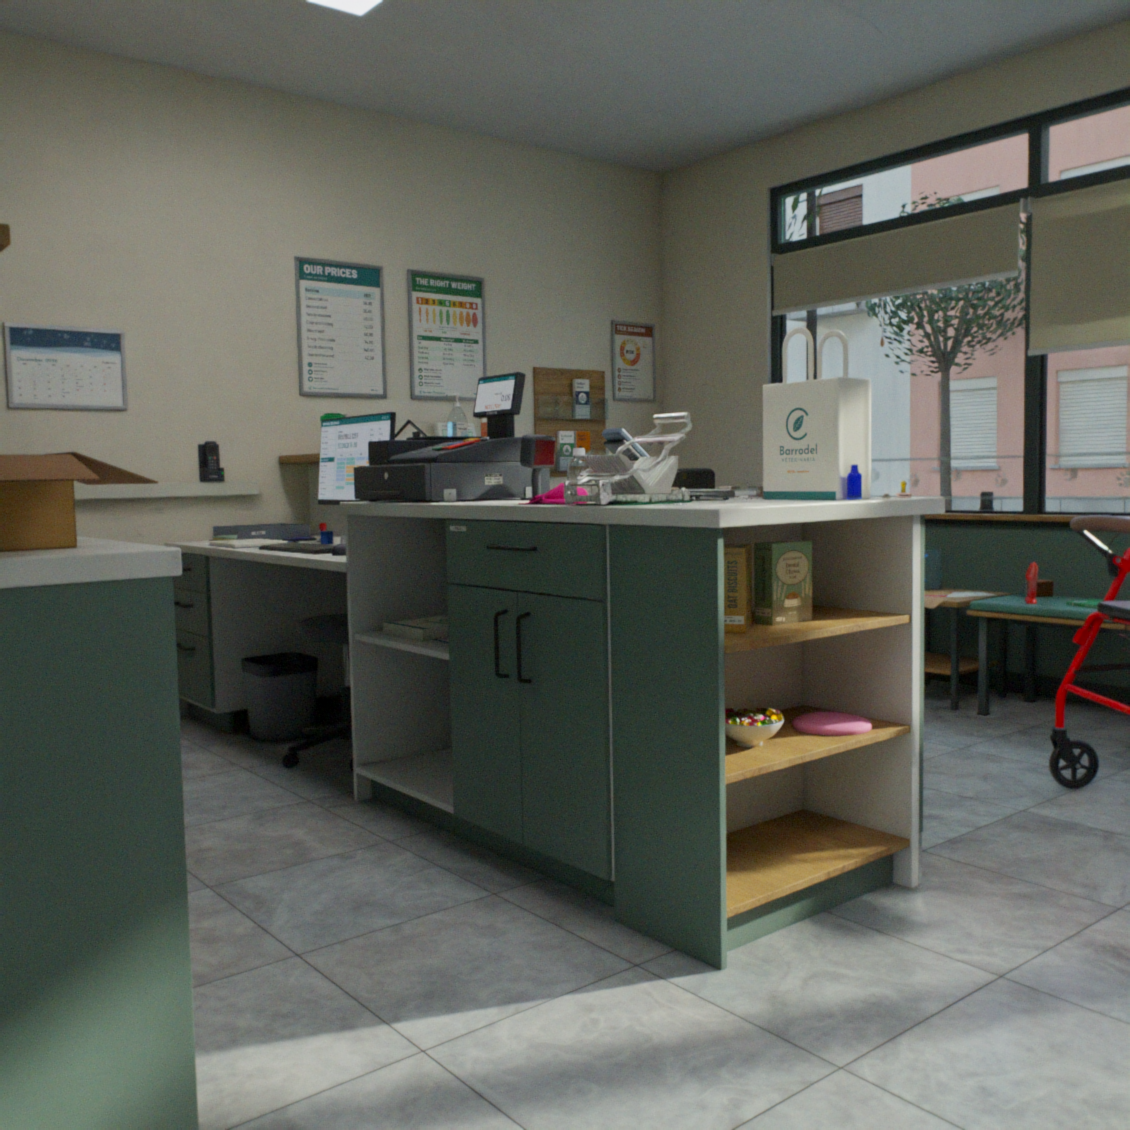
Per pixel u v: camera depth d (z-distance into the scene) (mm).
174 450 4568
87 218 4312
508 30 4183
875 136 5099
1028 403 4626
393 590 3386
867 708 2628
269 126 4761
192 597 4302
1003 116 4606
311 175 4894
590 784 2415
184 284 4562
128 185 4403
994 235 4621
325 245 4952
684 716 2194
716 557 2097
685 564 2164
